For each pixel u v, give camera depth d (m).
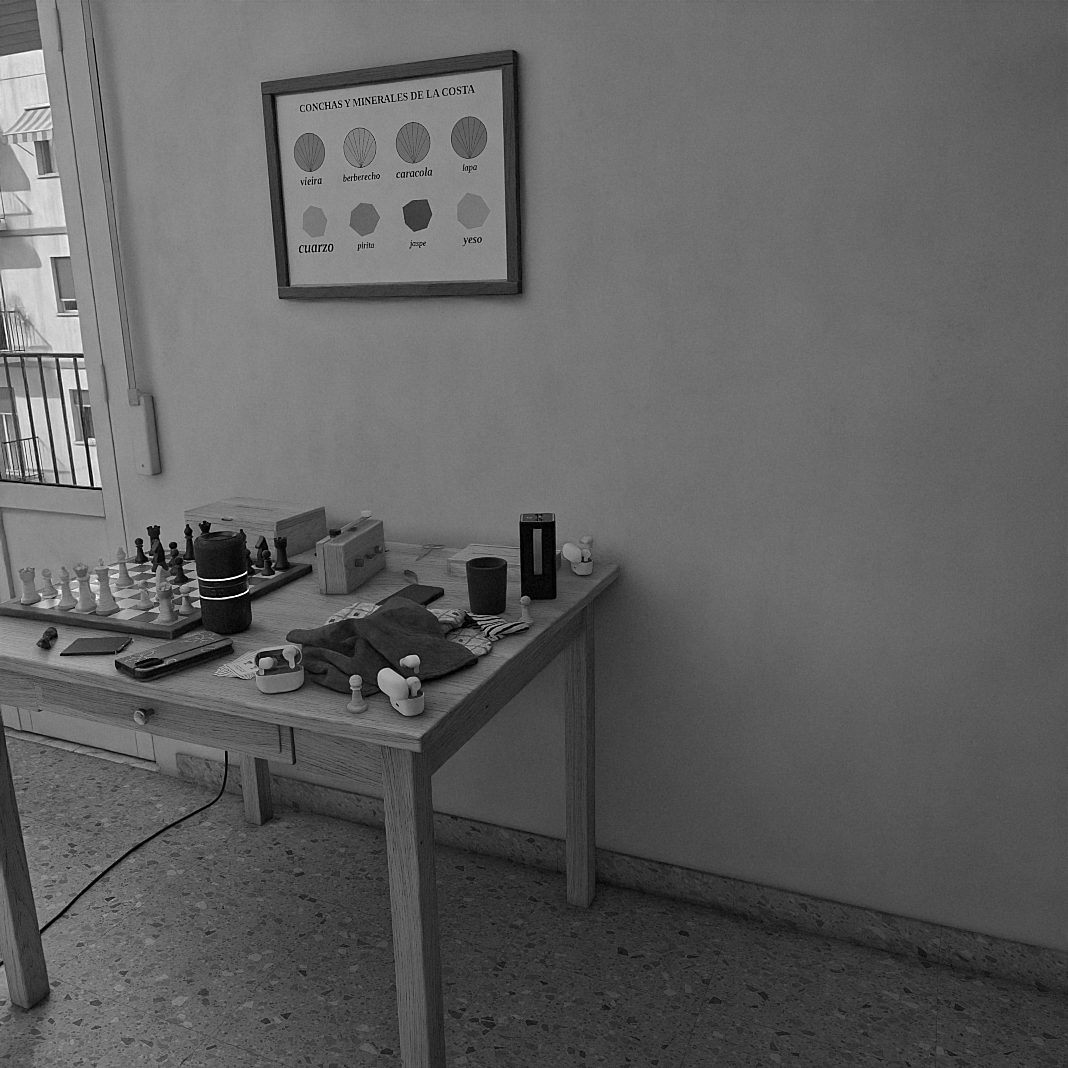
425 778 1.282
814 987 1.771
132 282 2.240
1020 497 1.584
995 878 1.753
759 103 1.600
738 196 1.650
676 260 1.719
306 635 1.396
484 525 2.012
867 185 1.564
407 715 1.228
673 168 1.682
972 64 1.465
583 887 1.999
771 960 1.844
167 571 1.674
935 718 1.728
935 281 1.558
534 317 1.855
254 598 1.711
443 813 2.240
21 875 1.715
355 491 2.125
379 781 1.287
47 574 1.706
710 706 1.902
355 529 1.794
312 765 1.329
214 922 1.990
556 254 1.807
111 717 1.473
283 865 2.184
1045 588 1.602
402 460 2.056
